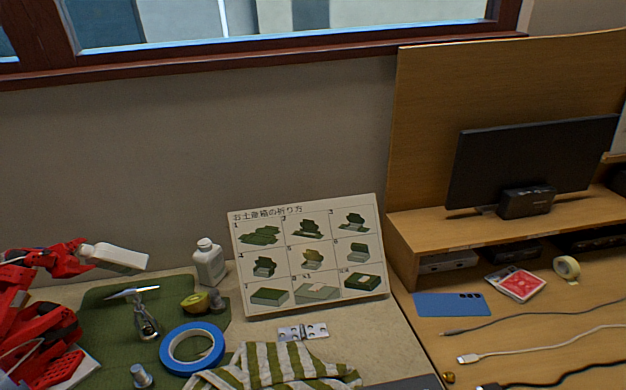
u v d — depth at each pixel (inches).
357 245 32.02
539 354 28.61
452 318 31.97
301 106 30.66
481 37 29.54
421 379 23.87
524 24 30.40
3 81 25.42
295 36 28.71
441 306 33.07
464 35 30.22
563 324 30.77
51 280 36.33
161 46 27.66
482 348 29.35
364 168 35.23
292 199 35.83
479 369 27.85
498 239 32.52
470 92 30.63
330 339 29.97
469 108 31.46
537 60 30.02
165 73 27.01
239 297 34.12
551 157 32.90
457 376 27.49
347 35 29.31
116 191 32.15
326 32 29.34
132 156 30.62
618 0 30.28
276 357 27.09
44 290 35.92
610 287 33.85
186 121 29.74
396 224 34.93
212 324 31.61
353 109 31.62
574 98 32.71
